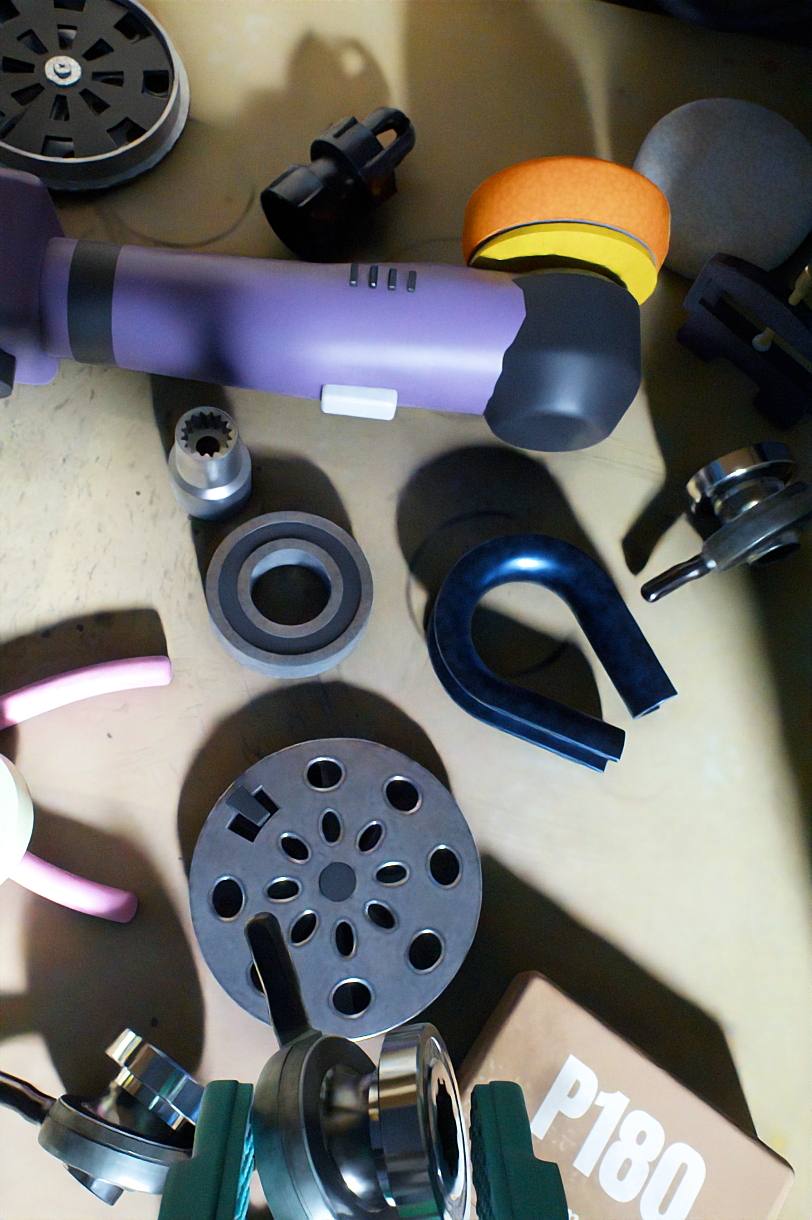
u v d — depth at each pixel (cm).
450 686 44.3
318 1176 24.5
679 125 51.2
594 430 44.5
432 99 53.5
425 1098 25.2
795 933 43.1
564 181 43.1
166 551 45.3
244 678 44.0
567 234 43.2
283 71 53.1
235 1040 40.0
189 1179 23.5
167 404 47.3
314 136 52.2
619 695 44.2
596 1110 38.0
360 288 43.1
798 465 45.5
